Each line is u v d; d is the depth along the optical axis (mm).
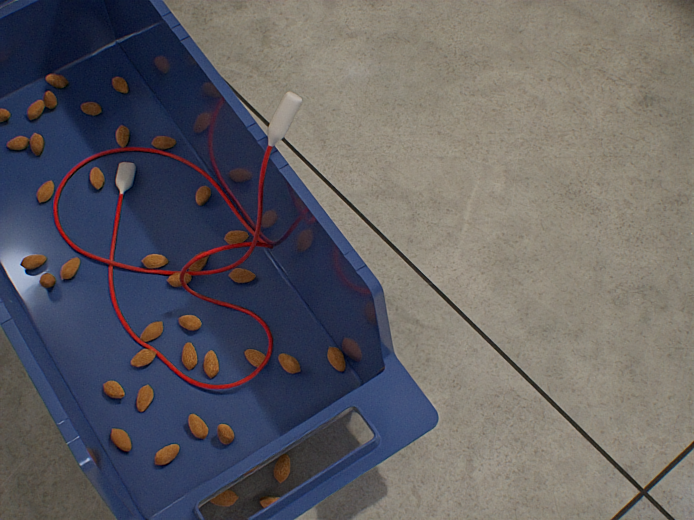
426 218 872
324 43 964
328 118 924
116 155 909
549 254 853
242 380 795
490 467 771
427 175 892
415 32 967
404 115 923
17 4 878
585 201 875
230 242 858
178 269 854
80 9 916
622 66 941
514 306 832
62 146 916
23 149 915
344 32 969
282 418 791
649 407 789
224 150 813
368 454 688
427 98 931
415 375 807
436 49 957
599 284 839
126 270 855
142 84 945
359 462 686
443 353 815
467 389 800
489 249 857
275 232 803
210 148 852
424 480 767
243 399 799
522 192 881
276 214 772
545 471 768
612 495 758
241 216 873
